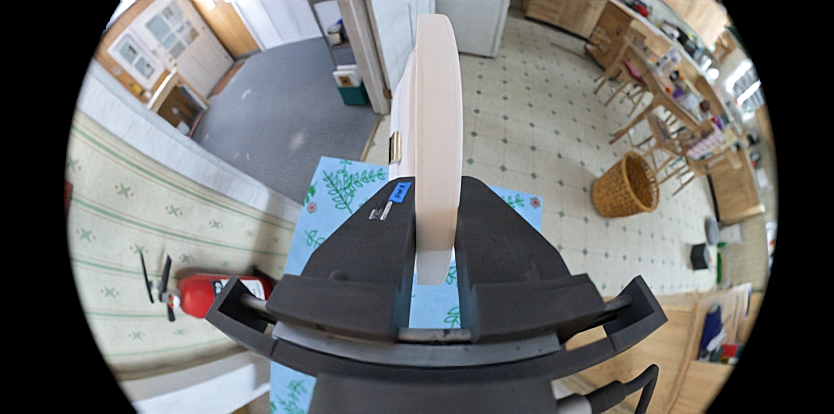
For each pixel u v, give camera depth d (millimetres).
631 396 233
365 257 62
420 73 71
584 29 1716
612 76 1522
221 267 360
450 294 393
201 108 1886
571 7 1520
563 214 1140
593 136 1331
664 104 674
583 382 493
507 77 1565
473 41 1516
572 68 1649
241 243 435
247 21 1608
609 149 1285
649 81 735
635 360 321
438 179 78
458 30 1443
